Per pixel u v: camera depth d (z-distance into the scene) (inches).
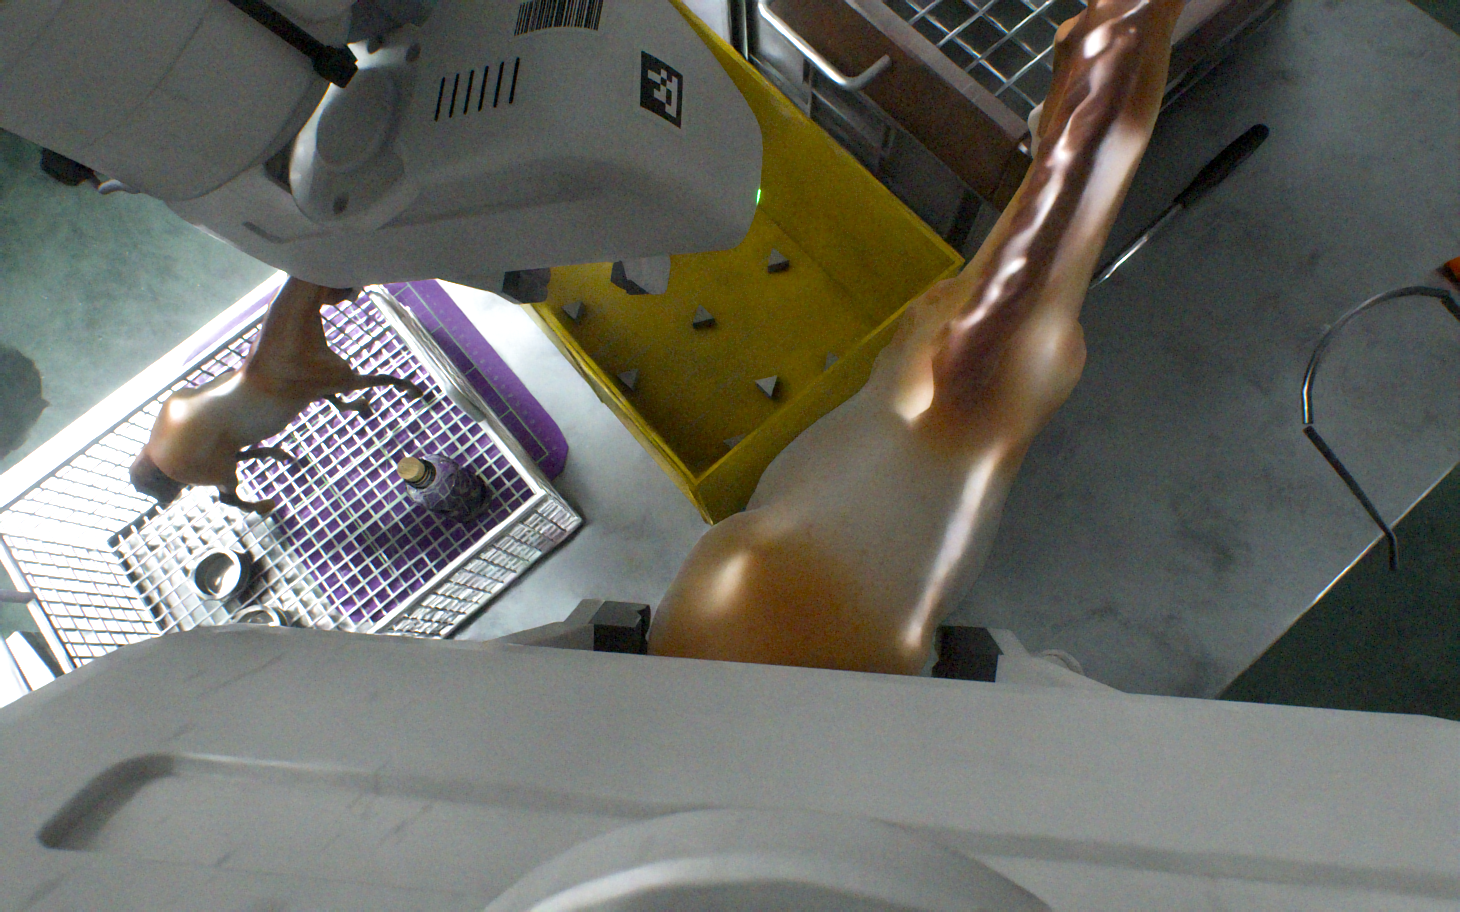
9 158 69.85
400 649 4.39
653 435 17.35
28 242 67.37
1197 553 21.60
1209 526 21.76
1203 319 23.33
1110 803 3.20
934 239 18.11
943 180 21.95
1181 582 21.43
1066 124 5.29
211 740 3.39
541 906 2.07
